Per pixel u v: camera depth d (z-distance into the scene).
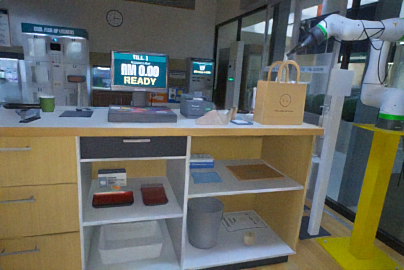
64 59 4.599
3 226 1.200
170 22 5.427
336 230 2.271
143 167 1.926
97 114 1.497
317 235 2.158
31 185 1.197
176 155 1.351
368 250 1.888
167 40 5.497
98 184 1.722
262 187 1.621
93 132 1.181
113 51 1.455
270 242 1.863
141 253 1.589
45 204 1.228
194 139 1.985
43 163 1.182
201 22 5.600
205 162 1.867
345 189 2.642
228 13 4.989
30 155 1.159
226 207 2.215
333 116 1.919
